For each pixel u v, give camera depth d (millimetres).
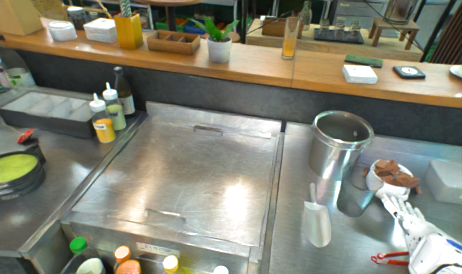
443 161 1157
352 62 1261
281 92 1158
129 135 1196
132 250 898
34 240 818
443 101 1065
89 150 1113
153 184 993
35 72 1343
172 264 795
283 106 1194
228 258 821
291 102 1176
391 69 1226
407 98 1082
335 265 792
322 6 4310
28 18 1326
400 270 793
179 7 4721
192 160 1107
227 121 1264
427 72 1213
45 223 861
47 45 1256
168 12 2627
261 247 822
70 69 1295
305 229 876
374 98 1105
